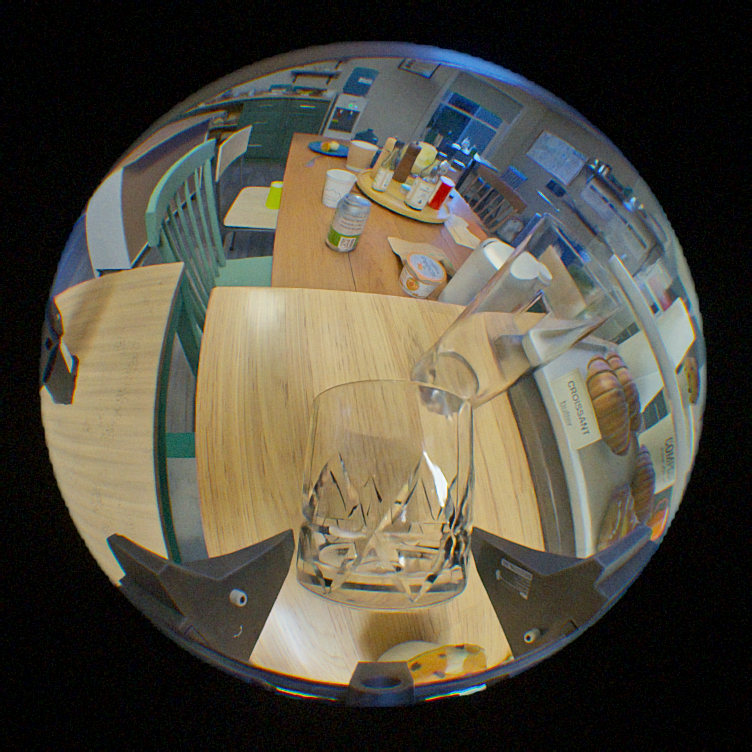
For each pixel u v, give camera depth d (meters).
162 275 0.242
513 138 2.275
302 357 0.201
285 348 0.200
